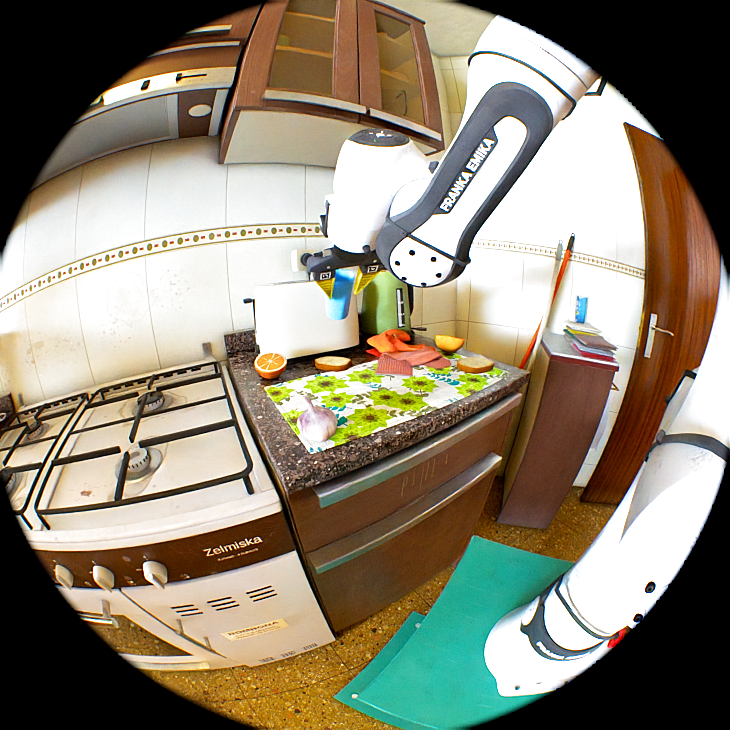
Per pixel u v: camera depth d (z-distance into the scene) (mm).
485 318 1213
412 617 701
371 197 288
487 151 150
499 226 1036
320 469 323
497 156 151
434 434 440
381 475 366
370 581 545
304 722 246
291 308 617
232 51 235
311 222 792
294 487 310
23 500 137
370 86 412
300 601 415
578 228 854
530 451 937
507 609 241
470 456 571
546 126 113
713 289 381
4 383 280
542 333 956
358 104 423
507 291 1123
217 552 288
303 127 454
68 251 389
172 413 512
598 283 891
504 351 1219
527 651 125
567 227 881
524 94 98
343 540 422
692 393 55
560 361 788
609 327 920
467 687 133
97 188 378
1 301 223
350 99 409
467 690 128
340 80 375
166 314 642
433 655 196
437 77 783
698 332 516
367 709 321
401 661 193
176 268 621
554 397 837
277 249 766
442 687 143
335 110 408
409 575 660
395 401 474
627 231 716
